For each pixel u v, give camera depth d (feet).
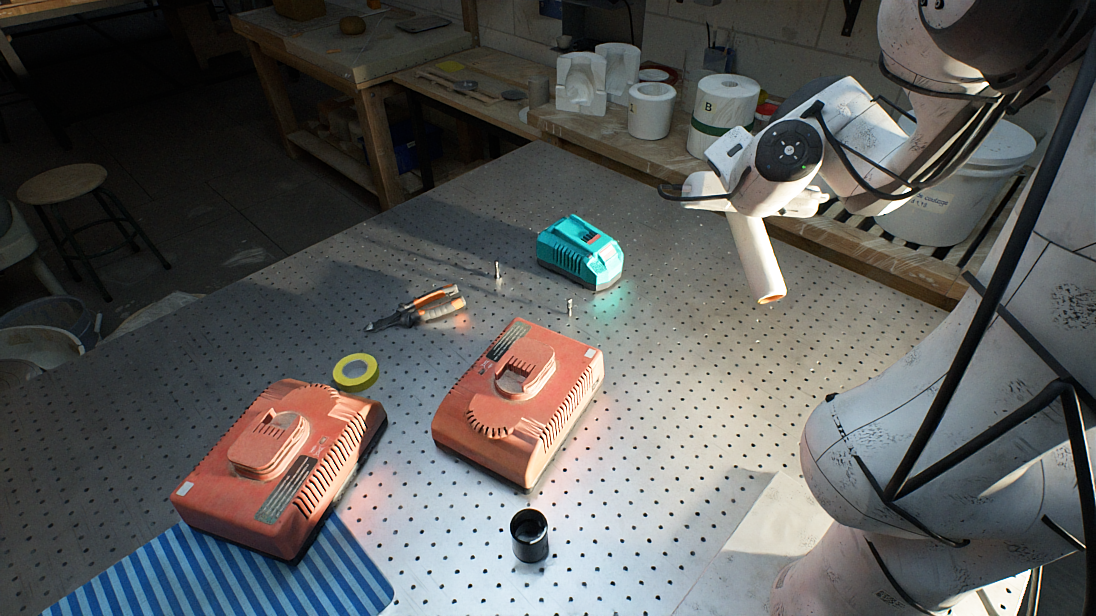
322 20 8.715
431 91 6.955
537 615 2.166
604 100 5.160
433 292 3.496
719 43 5.723
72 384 3.102
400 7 9.285
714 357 3.154
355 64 7.181
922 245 3.656
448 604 2.202
